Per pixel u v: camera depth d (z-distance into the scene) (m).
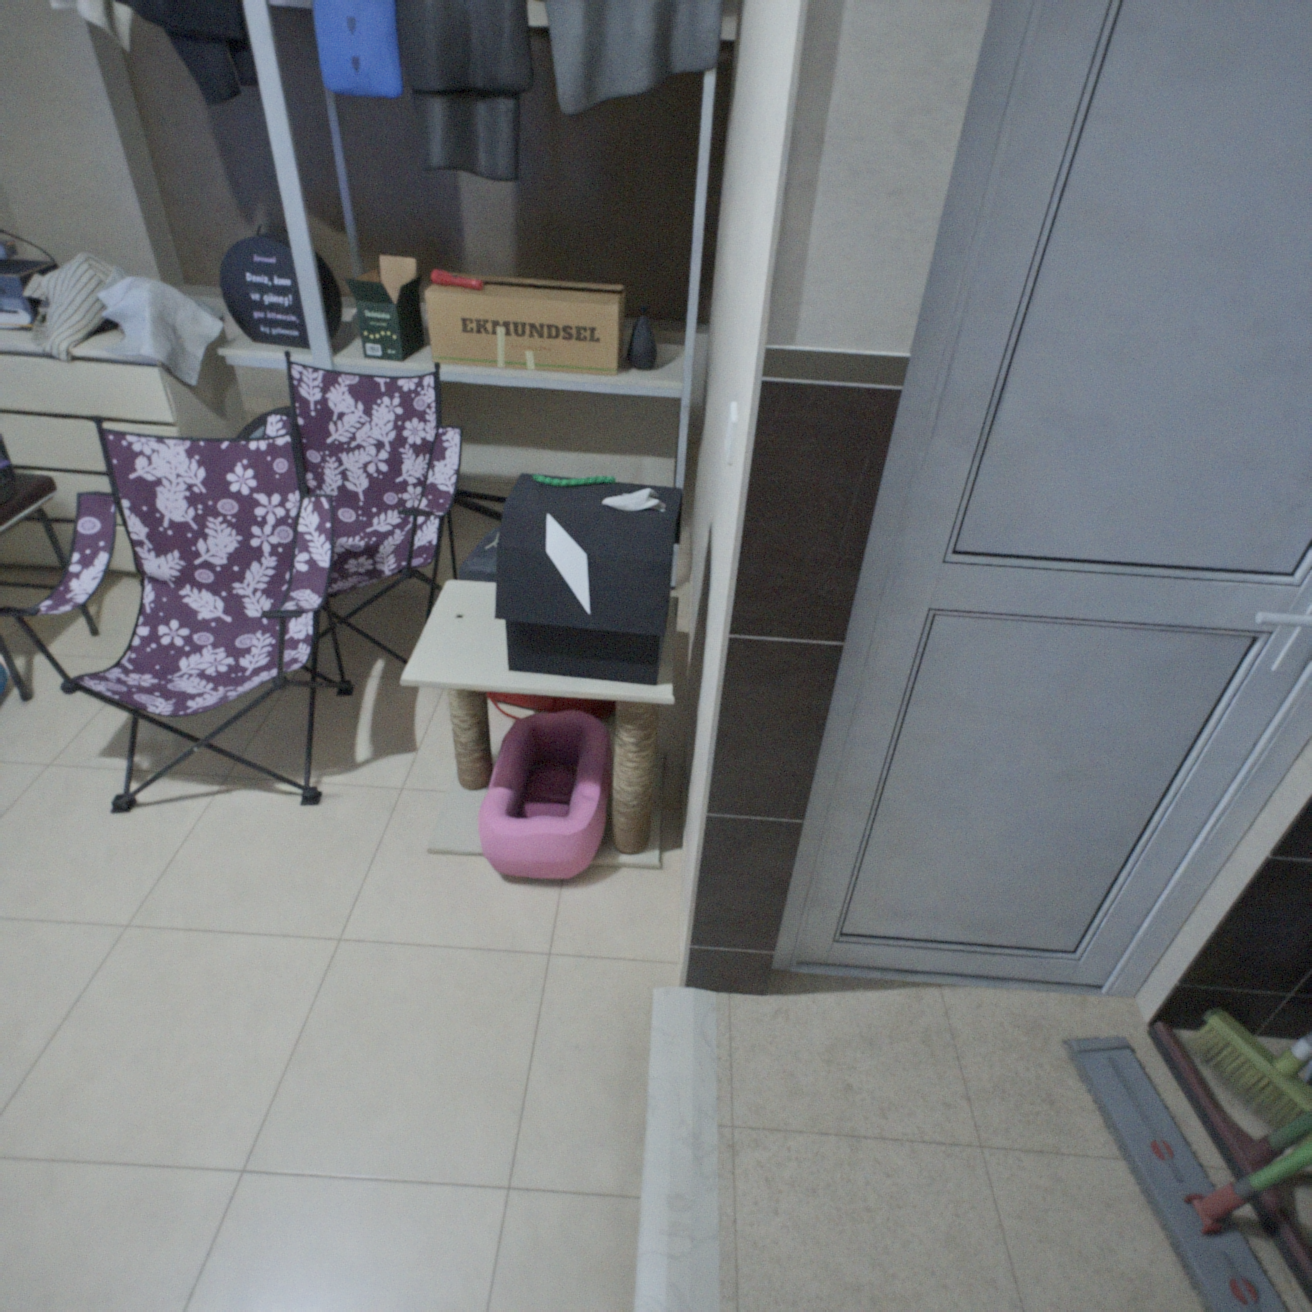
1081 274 1.076
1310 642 1.358
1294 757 1.483
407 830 2.193
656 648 1.770
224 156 3.957
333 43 2.257
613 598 1.695
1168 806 1.595
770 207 1.010
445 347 2.784
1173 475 1.226
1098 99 0.971
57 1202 1.483
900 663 1.426
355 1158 1.559
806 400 1.084
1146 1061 1.797
